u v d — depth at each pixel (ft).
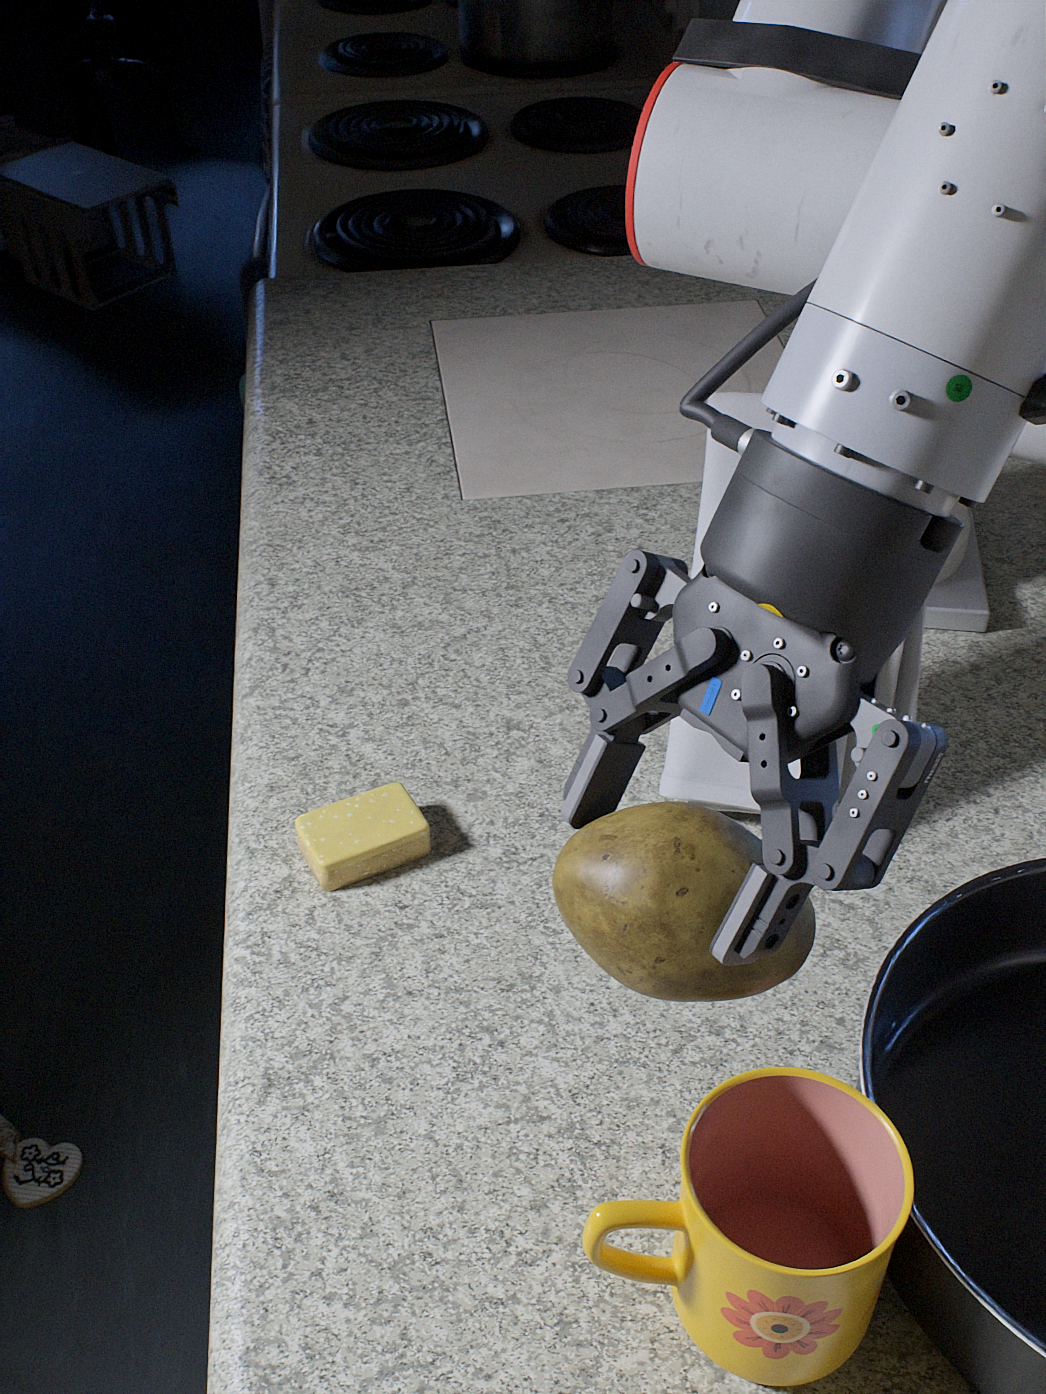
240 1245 2.025
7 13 17.004
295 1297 1.963
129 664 7.671
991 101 1.295
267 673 2.986
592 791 1.727
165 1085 5.662
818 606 1.435
